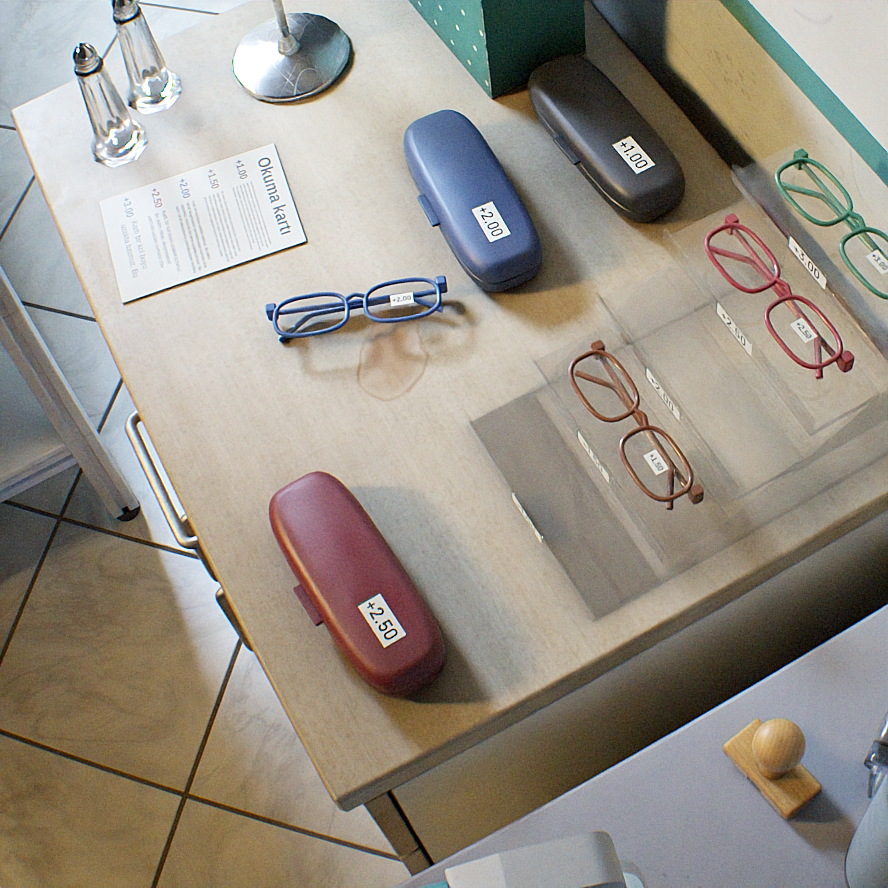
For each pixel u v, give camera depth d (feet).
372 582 3.030
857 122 3.248
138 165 3.786
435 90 3.930
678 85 4.033
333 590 3.018
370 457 3.323
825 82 3.295
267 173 3.763
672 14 3.851
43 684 5.990
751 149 3.806
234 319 3.522
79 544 6.368
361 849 5.661
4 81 7.920
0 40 8.102
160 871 5.566
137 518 6.450
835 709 3.078
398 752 2.945
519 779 3.399
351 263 3.617
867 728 3.054
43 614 6.173
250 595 3.129
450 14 3.855
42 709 5.926
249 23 4.071
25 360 5.296
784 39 3.372
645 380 3.444
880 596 3.895
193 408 3.384
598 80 3.797
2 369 5.979
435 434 3.358
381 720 2.982
